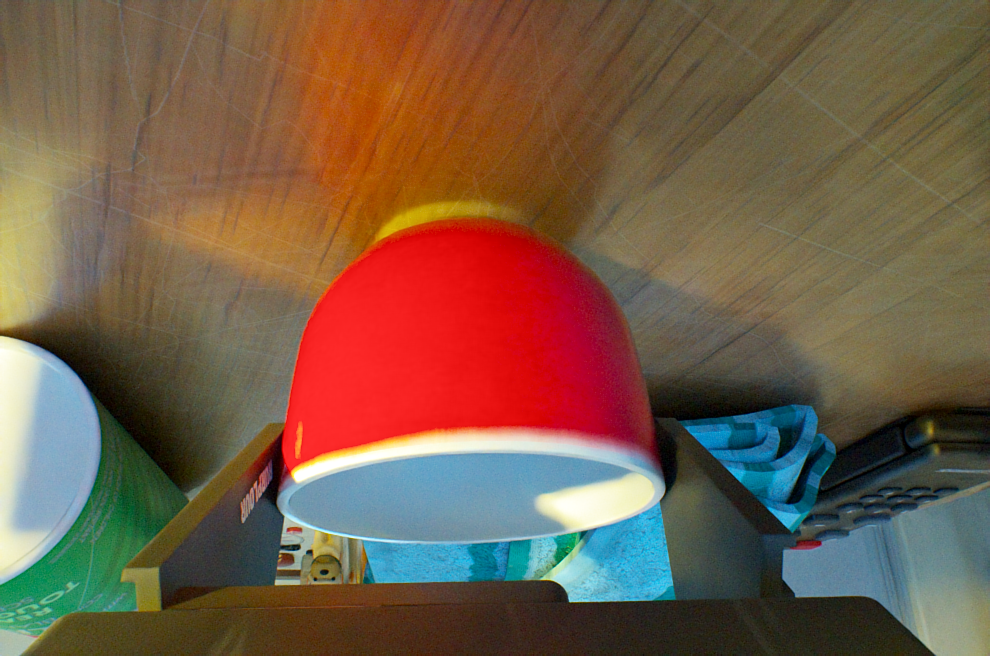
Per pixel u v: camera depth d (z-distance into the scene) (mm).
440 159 169
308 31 137
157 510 272
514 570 303
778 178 181
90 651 93
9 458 219
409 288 162
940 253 214
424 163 170
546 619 100
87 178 169
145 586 111
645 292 225
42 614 240
